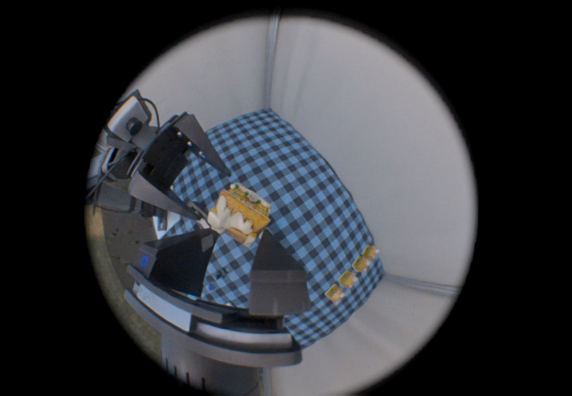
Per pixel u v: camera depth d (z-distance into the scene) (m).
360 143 0.275
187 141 0.083
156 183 0.071
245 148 0.440
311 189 0.438
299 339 0.293
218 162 0.107
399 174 0.201
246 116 0.489
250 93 0.363
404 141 0.130
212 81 0.191
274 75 0.275
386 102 0.102
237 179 0.407
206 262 0.089
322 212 0.425
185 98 0.187
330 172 0.471
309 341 0.292
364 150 0.275
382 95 0.096
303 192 0.431
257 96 0.404
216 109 0.351
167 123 0.054
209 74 0.148
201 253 0.083
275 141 0.467
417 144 0.098
